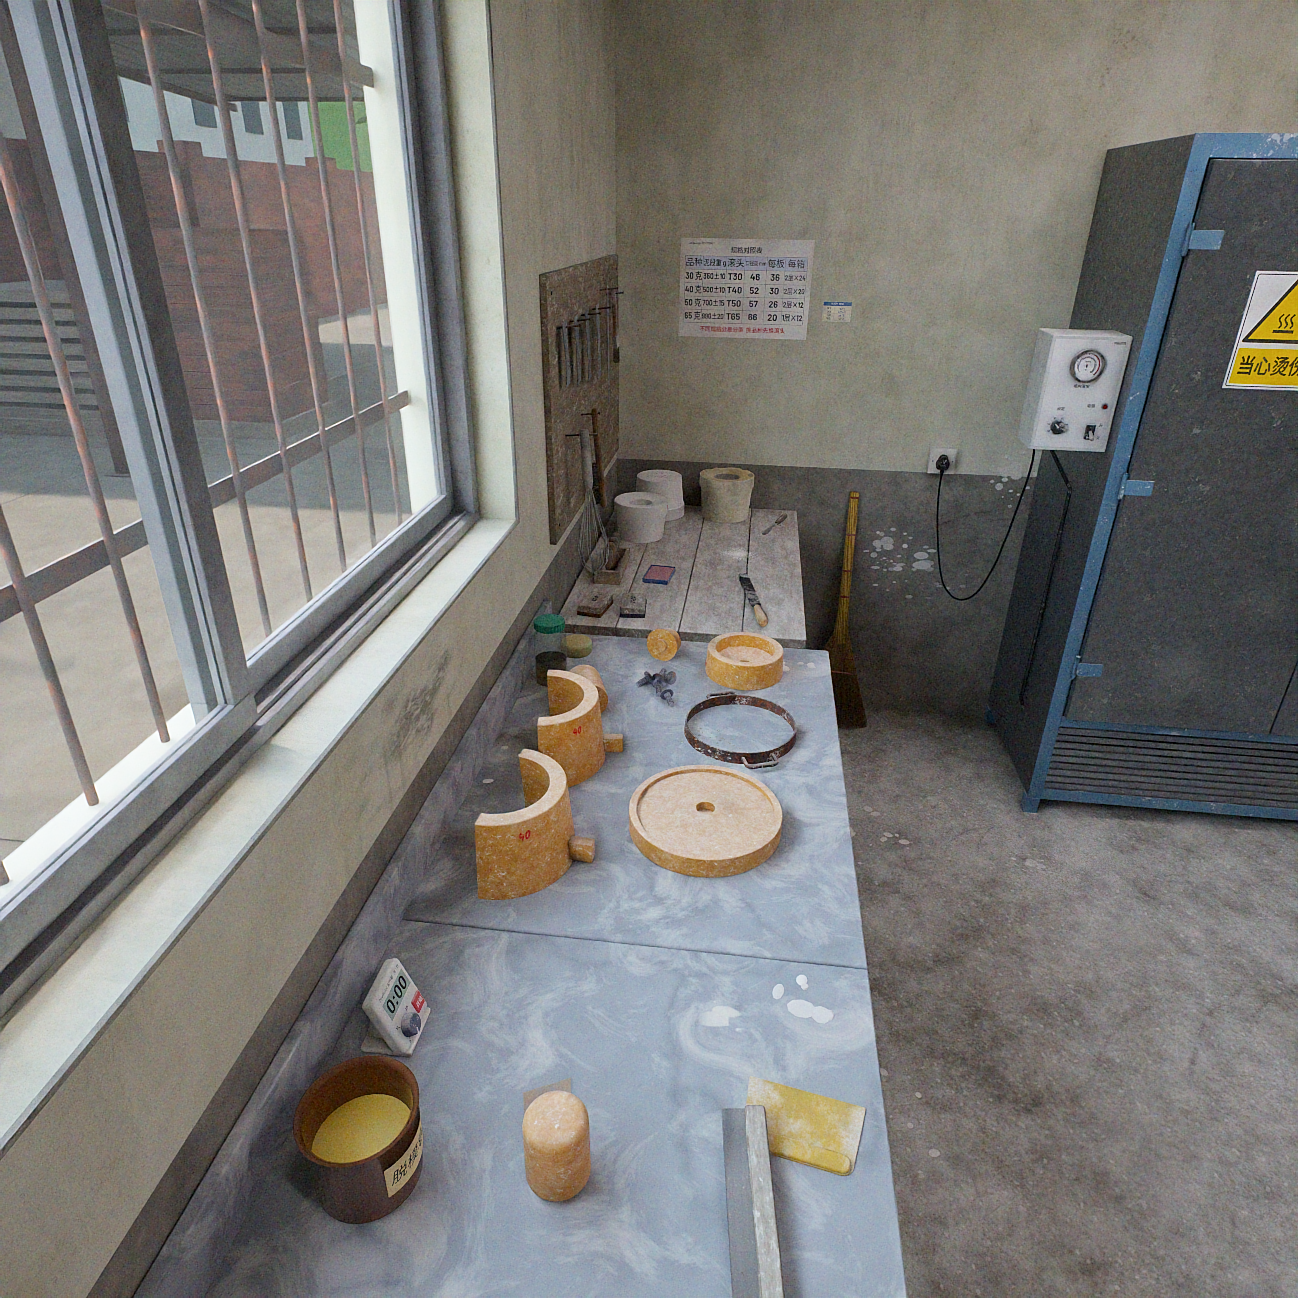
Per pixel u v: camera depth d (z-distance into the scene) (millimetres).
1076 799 2785
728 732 1762
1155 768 2701
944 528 3062
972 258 2679
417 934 1264
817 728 1780
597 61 2330
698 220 2730
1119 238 2374
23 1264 640
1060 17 2392
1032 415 2378
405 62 1442
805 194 2660
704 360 2914
